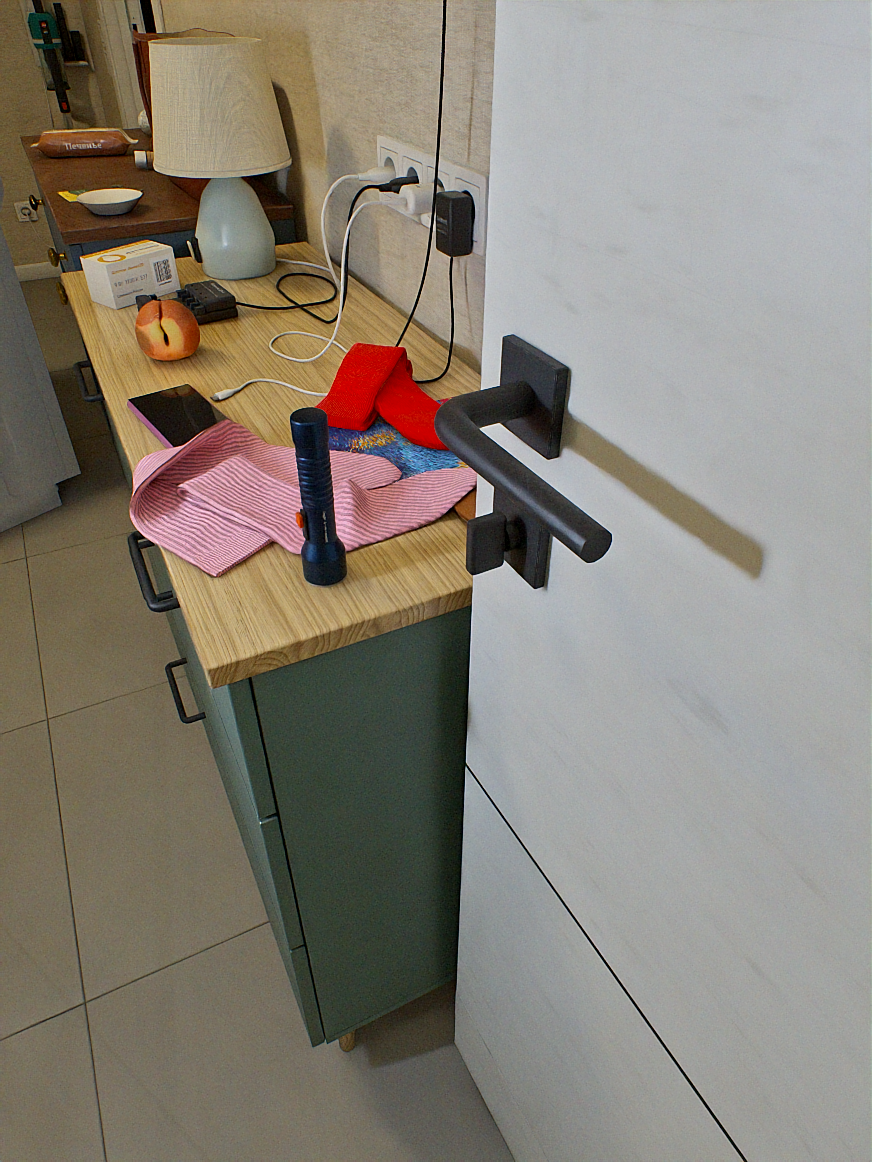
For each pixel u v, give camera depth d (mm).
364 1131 1001
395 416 805
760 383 287
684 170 290
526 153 368
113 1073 1053
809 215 251
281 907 757
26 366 1939
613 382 361
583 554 309
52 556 1978
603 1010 586
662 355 328
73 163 1675
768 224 265
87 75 3398
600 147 324
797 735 324
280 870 721
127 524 2091
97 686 1620
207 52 1007
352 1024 971
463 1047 1031
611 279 342
